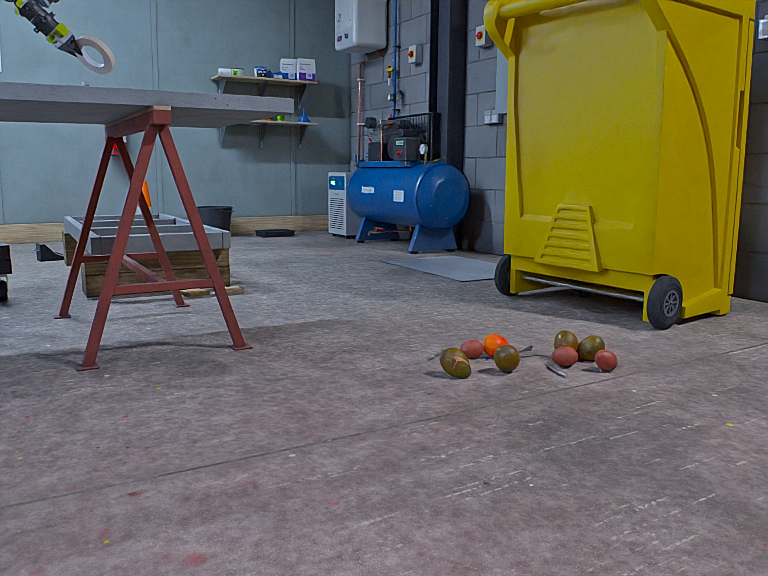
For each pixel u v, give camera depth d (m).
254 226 5.949
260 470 1.234
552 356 1.929
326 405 1.586
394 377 1.810
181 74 5.433
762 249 2.929
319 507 1.099
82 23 4.992
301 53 5.934
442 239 4.675
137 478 1.191
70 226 3.618
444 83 4.792
